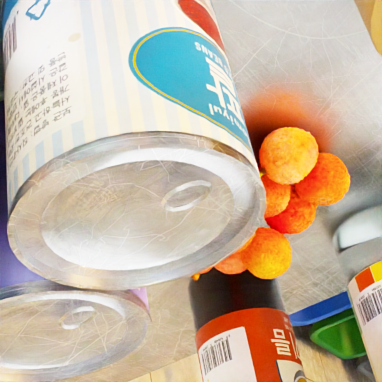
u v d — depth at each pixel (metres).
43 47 0.286
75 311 0.339
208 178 0.276
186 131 0.256
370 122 0.459
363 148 0.480
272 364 0.513
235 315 0.534
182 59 0.279
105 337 0.372
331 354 1.786
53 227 0.285
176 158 0.262
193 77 0.276
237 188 0.285
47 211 0.276
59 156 0.254
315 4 0.372
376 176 0.509
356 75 0.421
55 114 0.265
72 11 0.289
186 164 0.267
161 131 0.253
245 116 0.434
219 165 0.271
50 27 0.290
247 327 0.527
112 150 0.247
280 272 0.476
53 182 0.262
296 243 0.566
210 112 0.269
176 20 0.292
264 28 0.379
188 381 1.116
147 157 0.259
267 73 0.407
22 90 0.286
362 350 1.739
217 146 0.259
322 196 0.456
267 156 0.433
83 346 0.376
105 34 0.278
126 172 0.265
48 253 0.300
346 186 0.460
